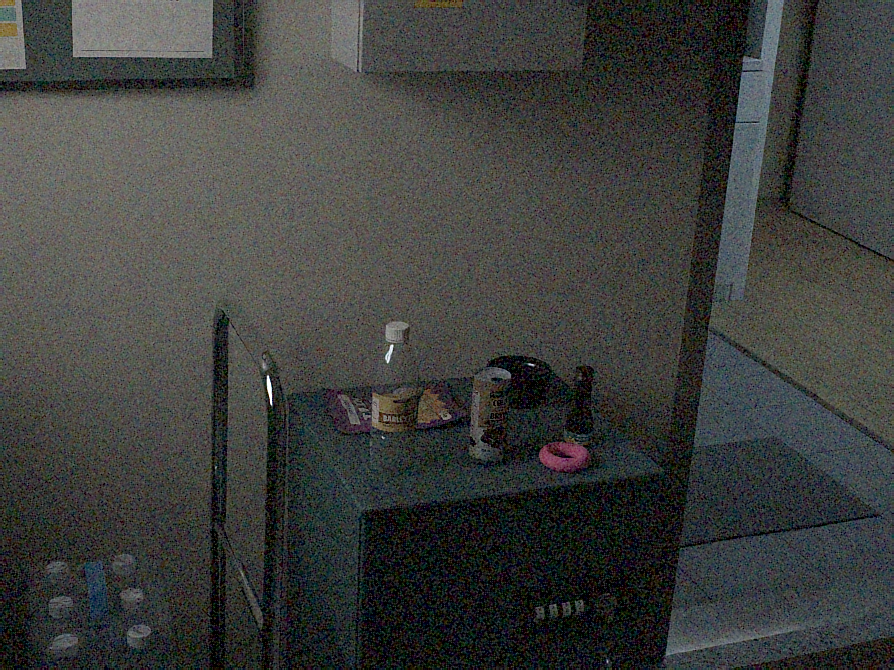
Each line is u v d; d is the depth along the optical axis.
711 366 4.038
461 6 1.821
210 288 1.990
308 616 2.092
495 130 2.063
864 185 5.327
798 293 4.755
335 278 2.056
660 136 2.170
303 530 2.077
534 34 1.874
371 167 2.013
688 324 2.313
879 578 2.887
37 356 1.933
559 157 2.118
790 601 2.781
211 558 2.031
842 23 5.390
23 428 1.963
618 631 1.982
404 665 1.864
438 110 2.018
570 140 2.115
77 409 1.983
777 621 2.706
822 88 5.552
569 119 2.101
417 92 1.996
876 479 3.359
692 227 2.254
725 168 2.227
